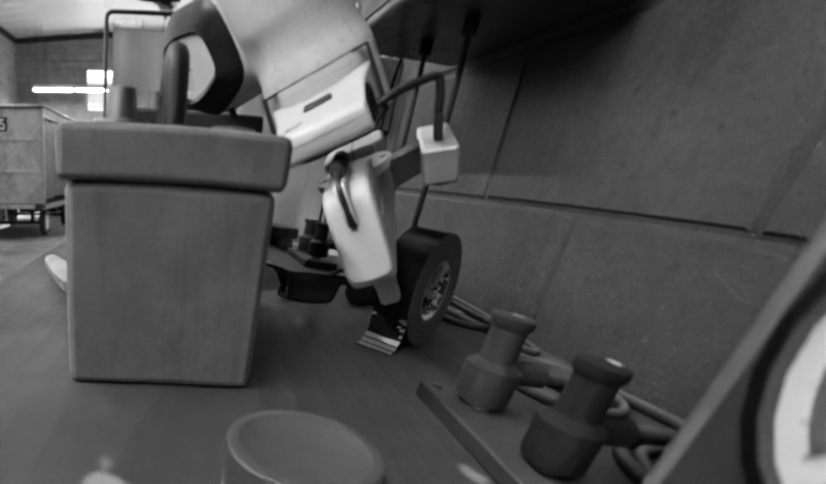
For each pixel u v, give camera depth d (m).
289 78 0.290
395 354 0.412
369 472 0.176
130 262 0.267
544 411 0.222
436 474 0.244
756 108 0.273
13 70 12.295
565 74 0.449
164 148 0.228
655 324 0.362
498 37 0.496
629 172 0.381
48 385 0.307
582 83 0.428
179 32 0.317
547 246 0.492
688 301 0.331
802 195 0.249
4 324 0.415
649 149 0.359
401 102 0.852
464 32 0.456
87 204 0.247
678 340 0.341
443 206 0.715
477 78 0.610
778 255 0.266
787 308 0.089
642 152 0.366
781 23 0.252
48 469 0.228
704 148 0.312
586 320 0.439
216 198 0.247
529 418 0.318
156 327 0.290
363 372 0.365
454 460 0.258
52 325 0.416
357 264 0.319
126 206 0.248
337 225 0.308
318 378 0.345
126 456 0.241
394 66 0.837
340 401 0.314
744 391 0.099
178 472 0.231
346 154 0.306
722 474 0.103
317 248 0.781
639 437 0.214
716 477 0.105
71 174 0.235
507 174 0.557
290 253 0.882
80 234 0.256
